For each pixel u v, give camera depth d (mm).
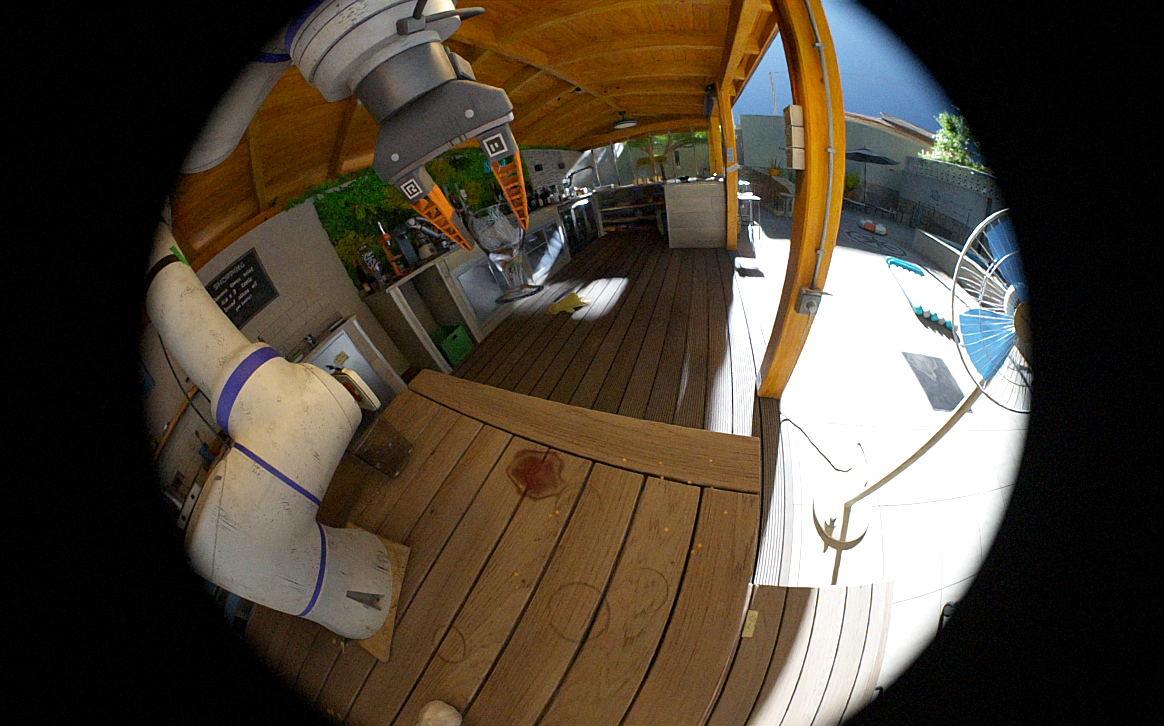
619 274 2792
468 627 173
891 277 1547
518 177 146
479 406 490
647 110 3263
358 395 340
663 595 185
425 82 63
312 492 168
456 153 2409
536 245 2891
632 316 2007
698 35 784
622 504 284
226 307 562
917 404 629
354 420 280
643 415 1243
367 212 1574
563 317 2267
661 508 267
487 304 2318
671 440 338
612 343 1783
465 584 221
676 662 120
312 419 199
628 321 1965
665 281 2398
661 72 1517
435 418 491
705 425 1100
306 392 204
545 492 319
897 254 1936
